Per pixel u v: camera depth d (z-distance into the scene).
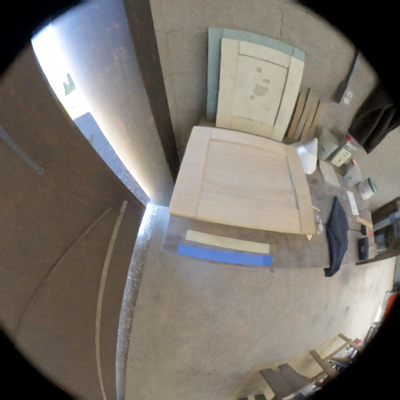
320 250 0.247
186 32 0.177
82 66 0.140
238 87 0.312
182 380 0.410
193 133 0.349
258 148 0.322
